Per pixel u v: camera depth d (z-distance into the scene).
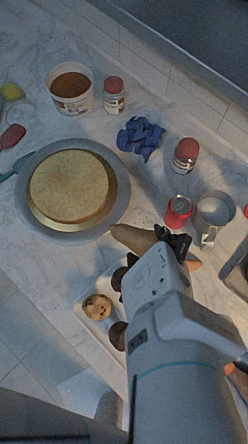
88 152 0.812
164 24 0.394
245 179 0.910
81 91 0.942
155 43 0.404
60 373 1.563
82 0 0.879
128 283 0.432
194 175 0.924
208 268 0.833
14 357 1.588
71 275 0.828
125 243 0.497
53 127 0.981
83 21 0.949
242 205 0.892
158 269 0.387
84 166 0.764
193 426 0.217
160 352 0.276
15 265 0.837
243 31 0.390
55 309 0.800
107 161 0.804
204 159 0.942
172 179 0.920
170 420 0.224
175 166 0.891
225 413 0.231
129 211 0.887
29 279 0.825
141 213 0.885
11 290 1.700
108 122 0.987
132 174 0.926
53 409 0.249
